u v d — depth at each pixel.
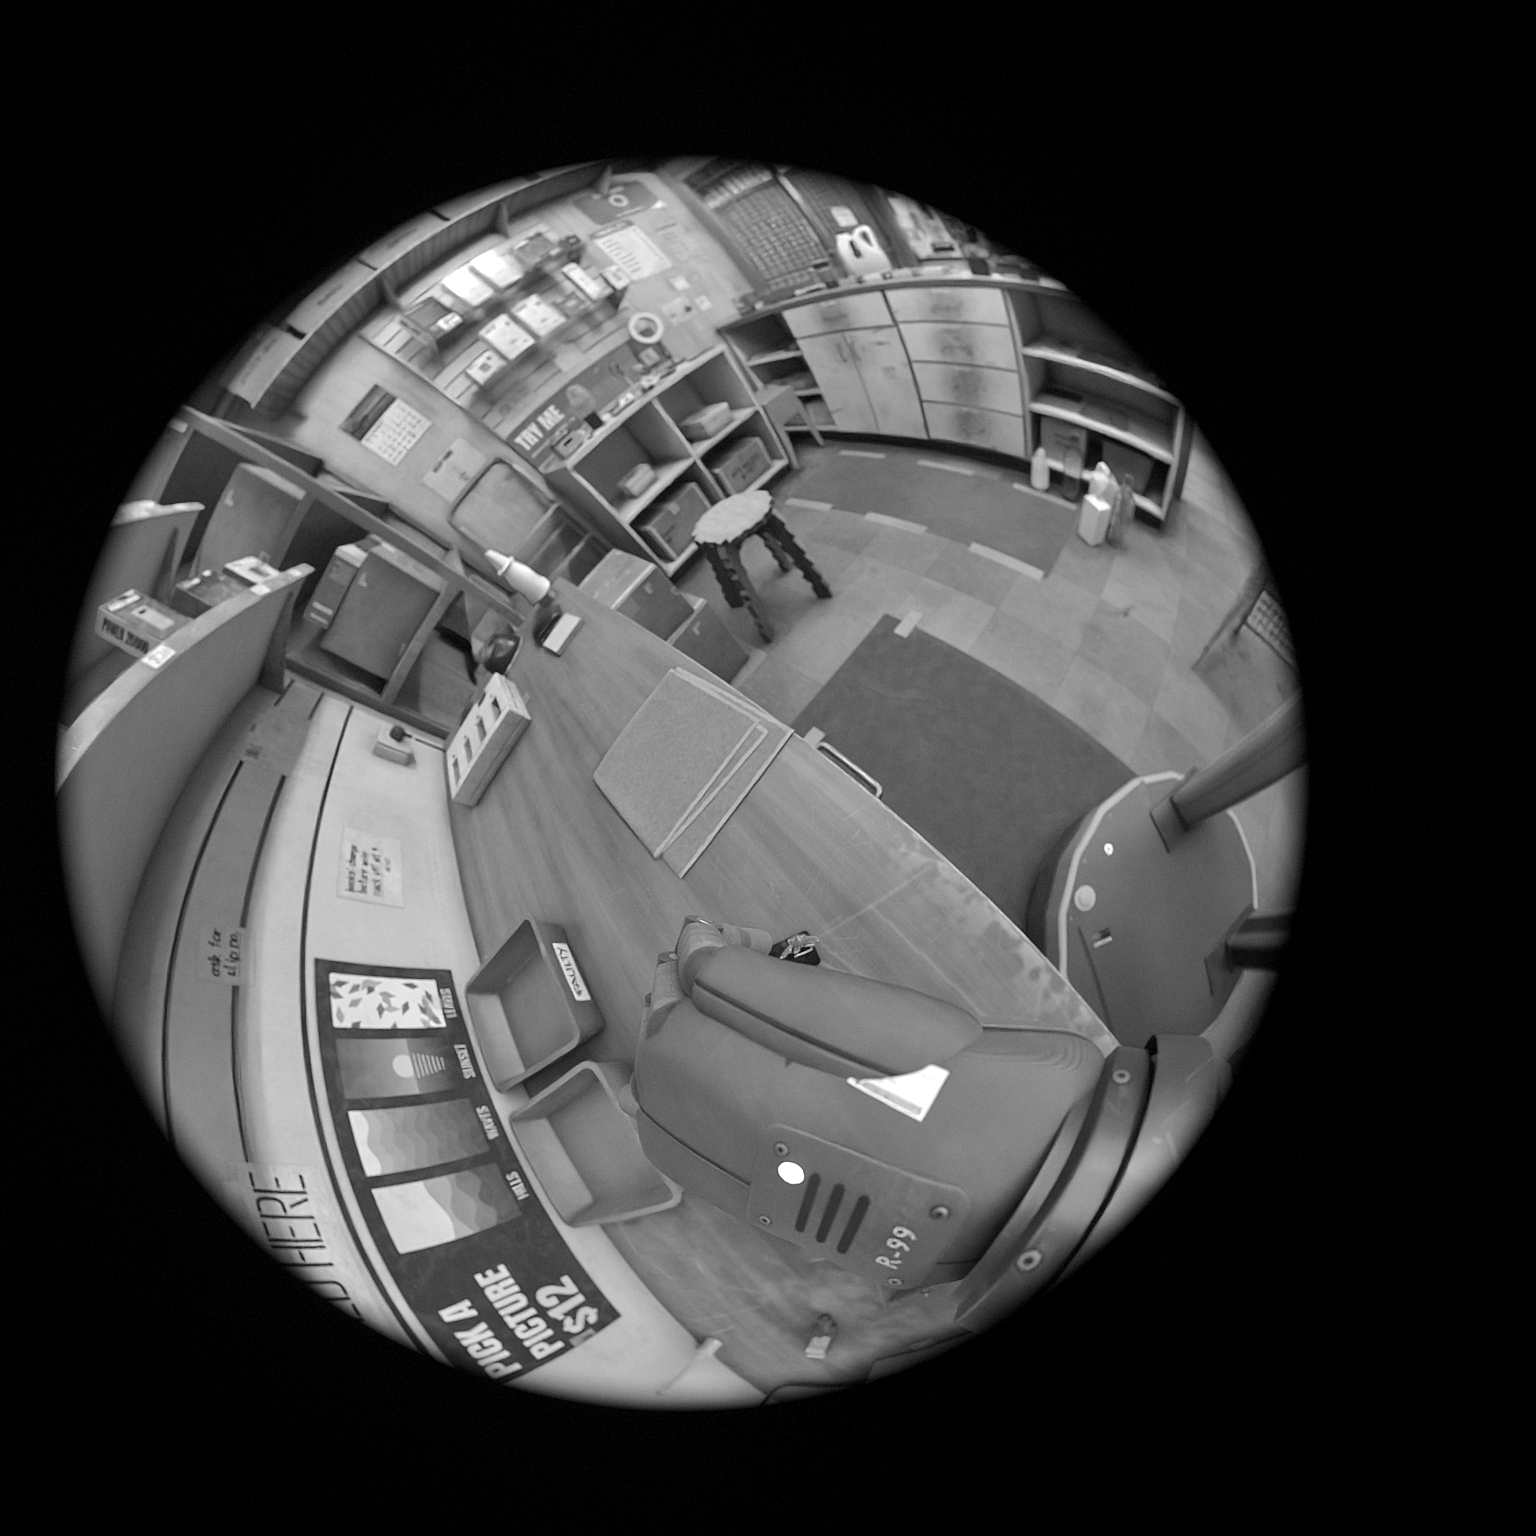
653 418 1.203
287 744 0.432
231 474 0.272
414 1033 0.314
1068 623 0.707
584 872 0.413
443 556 1.390
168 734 0.145
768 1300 0.118
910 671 1.002
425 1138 0.217
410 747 0.700
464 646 1.716
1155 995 0.247
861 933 0.238
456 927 0.504
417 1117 0.231
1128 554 0.546
